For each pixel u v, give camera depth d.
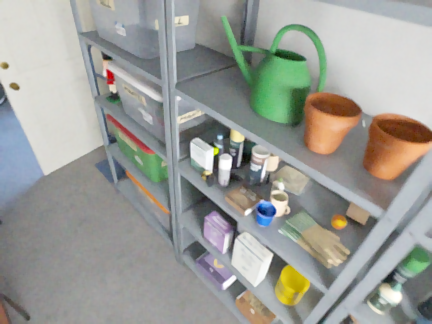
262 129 0.909
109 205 2.411
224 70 1.274
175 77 1.114
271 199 1.155
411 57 0.872
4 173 2.628
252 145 1.473
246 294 1.667
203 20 1.471
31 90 2.190
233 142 1.280
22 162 2.764
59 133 2.558
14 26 1.906
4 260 1.954
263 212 1.156
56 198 2.432
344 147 0.860
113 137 2.853
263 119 0.958
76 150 2.793
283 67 0.852
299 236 1.099
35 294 1.789
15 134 3.117
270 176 1.372
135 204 2.283
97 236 2.164
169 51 1.018
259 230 1.120
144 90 1.343
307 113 0.771
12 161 2.766
